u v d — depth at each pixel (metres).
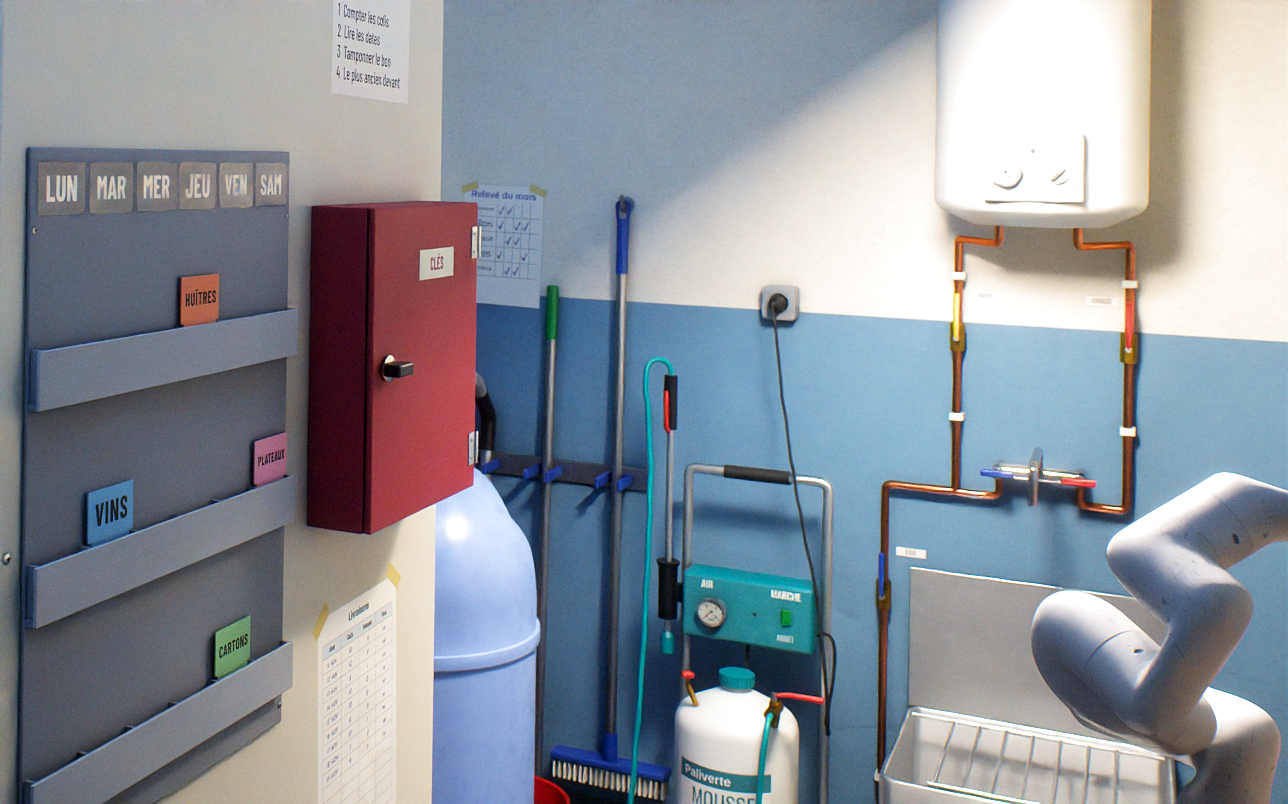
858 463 3.370
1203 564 1.581
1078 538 3.157
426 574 1.998
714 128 3.531
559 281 3.712
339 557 1.778
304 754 1.709
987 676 3.228
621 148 3.639
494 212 3.795
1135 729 1.607
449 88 3.859
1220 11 3.040
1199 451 3.052
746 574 3.304
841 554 3.386
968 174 2.938
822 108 3.413
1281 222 2.987
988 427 3.242
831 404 3.399
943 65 3.020
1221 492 1.628
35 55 1.277
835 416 3.394
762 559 3.470
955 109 2.974
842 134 3.392
